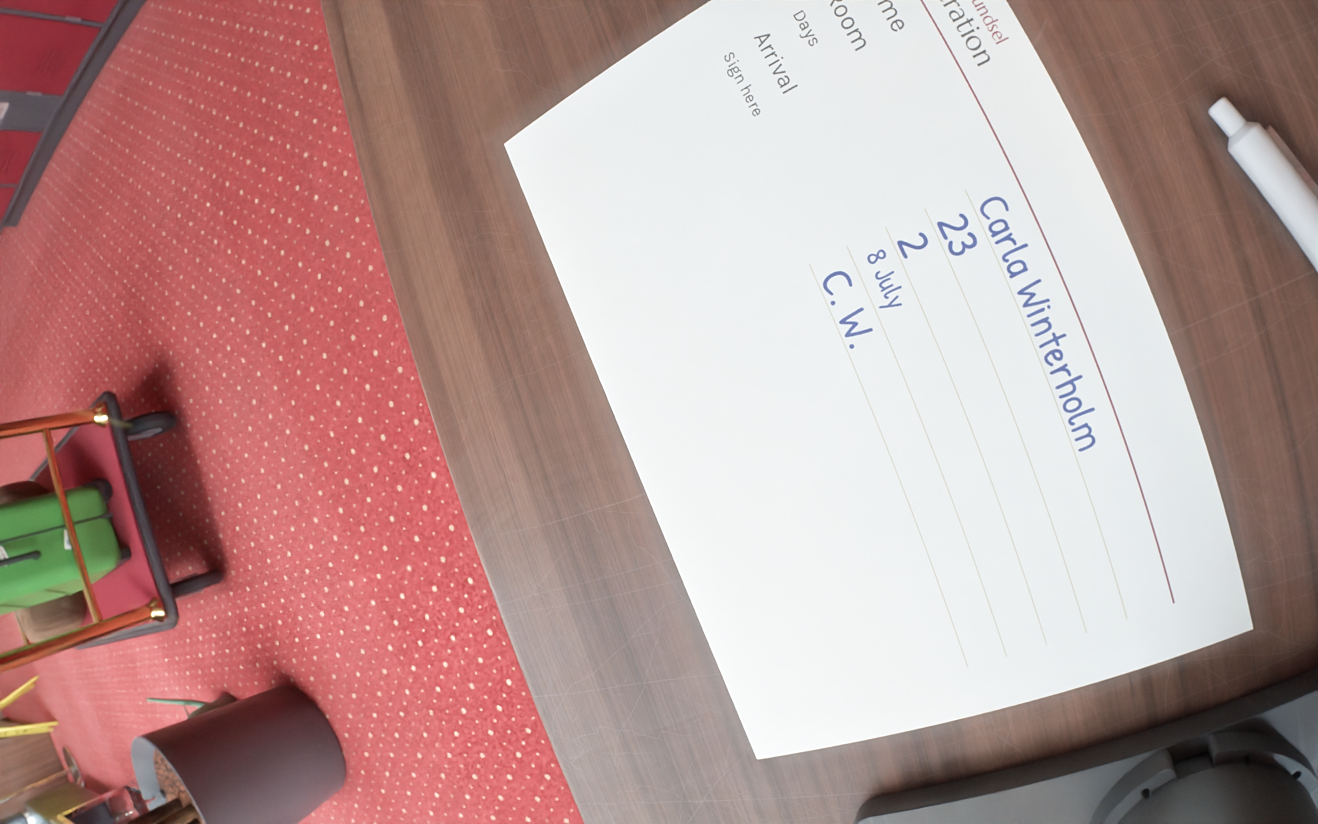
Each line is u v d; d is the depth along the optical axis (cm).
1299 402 13.3
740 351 19.7
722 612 21.0
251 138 144.2
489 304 23.4
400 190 24.6
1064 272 15.6
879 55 16.8
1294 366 13.3
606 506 22.4
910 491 18.1
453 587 131.7
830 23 17.2
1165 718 15.5
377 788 155.9
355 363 135.7
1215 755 13.3
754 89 18.4
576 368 22.2
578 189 21.2
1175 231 14.3
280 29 136.2
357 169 129.1
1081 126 14.9
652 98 19.7
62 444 170.9
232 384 158.0
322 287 137.7
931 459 17.7
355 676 151.4
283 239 142.1
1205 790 12.7
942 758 18.5
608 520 22.4
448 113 23.2
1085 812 15.7
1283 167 12.1
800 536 19.6
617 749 23.7
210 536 173.6
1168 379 14.8
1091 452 15.9
